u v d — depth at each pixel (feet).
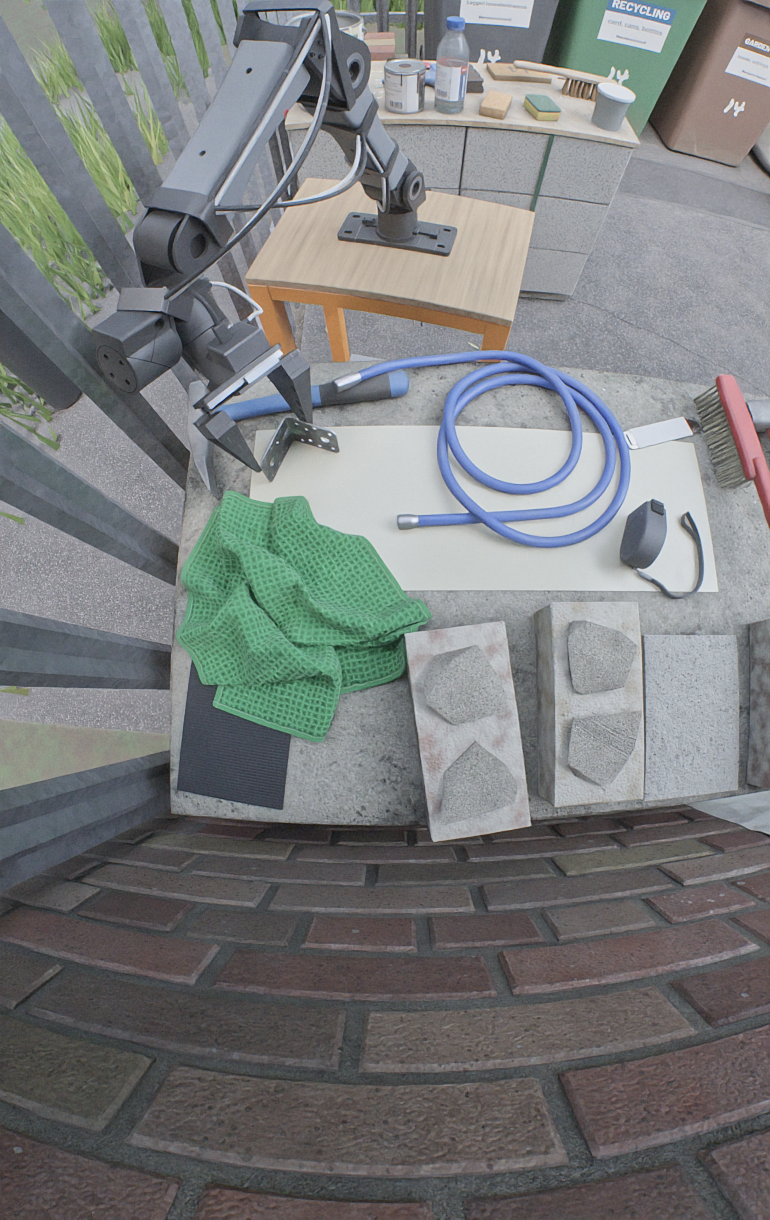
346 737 1.731
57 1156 0.380
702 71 3.968
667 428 1.906
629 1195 0.360
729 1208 0.299
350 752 1.722
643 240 5.076
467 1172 0.444
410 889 1.596
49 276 4.542
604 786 1.488
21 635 1.134
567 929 1.216
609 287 4.909
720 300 4.928
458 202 2.224
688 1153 0.410
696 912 1.186
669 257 5.035
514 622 1.791
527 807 1.482
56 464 1.238
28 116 0.754
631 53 3.966
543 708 1.657
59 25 0.716
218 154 0.948
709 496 1.872
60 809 1.270
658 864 1.650
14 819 1.046
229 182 0.972
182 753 1.713
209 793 1.689
